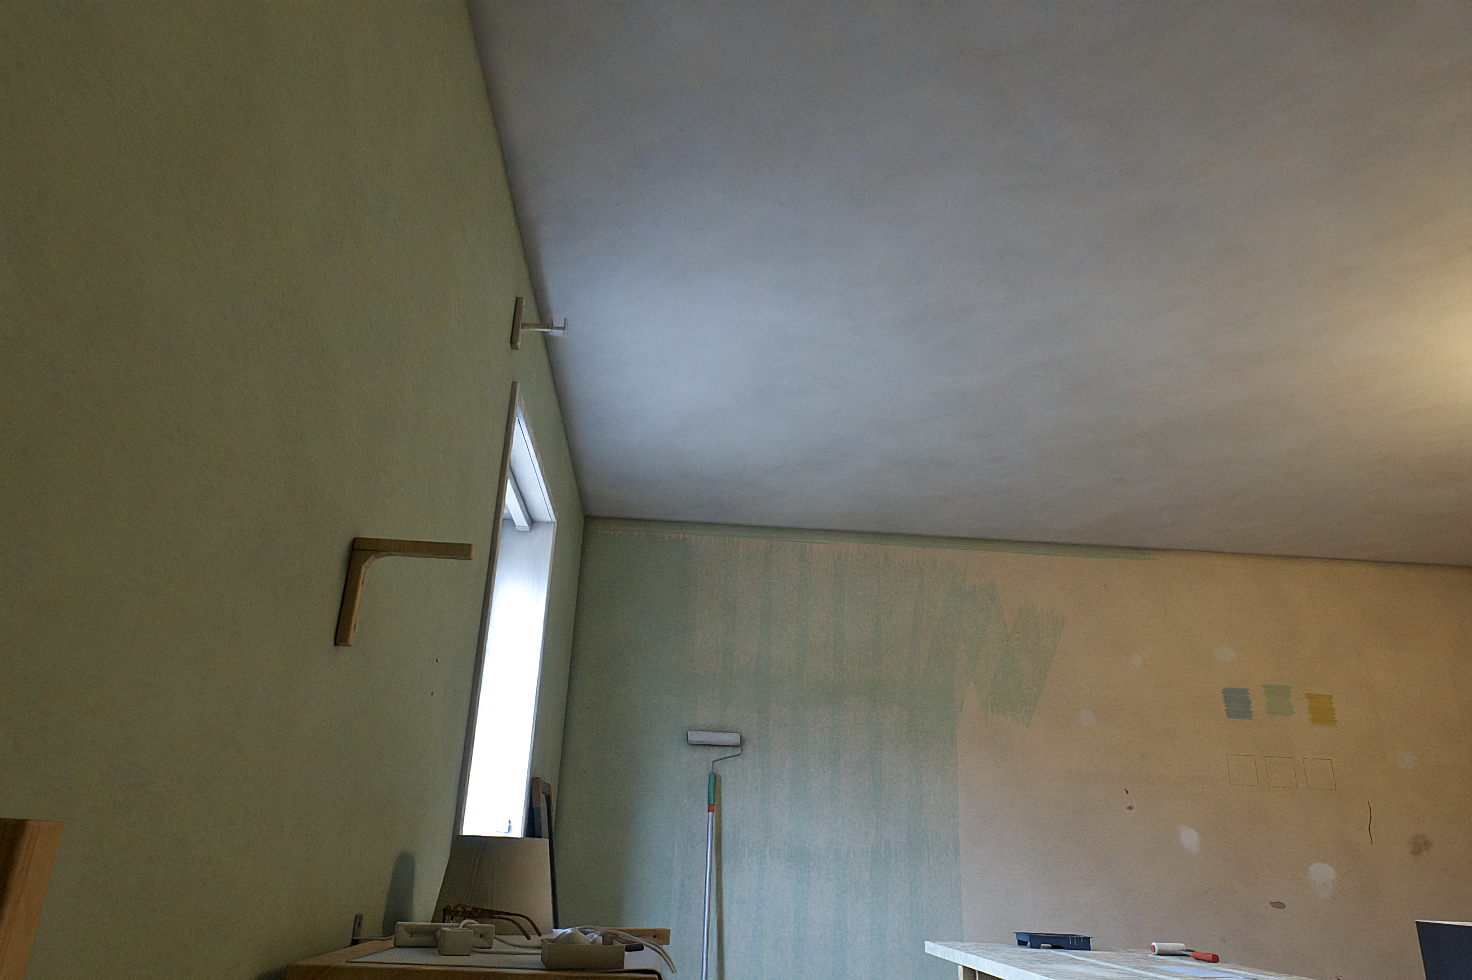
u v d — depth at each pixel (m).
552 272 2.801
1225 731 4.612
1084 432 3.662
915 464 4.014
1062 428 3.637
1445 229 2.461
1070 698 4.620
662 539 4.764
